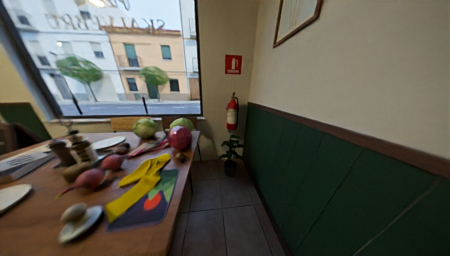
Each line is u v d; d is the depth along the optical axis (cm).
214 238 73.3
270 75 81.2
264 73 90.2
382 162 27.3
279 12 66.0
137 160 51.9
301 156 53.3
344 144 35.6
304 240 52.0
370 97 29.8
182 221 82.8
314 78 46.5
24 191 33.9
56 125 115.9
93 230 25.5
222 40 103.6
